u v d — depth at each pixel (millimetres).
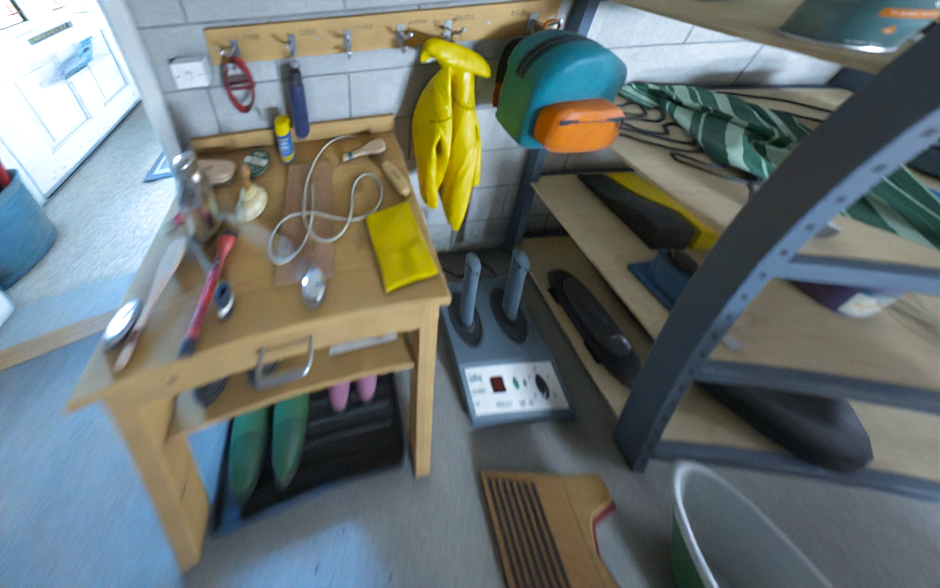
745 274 593
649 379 802
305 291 555
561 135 666
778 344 787
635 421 869
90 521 908
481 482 888
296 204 711
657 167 715
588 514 842
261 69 785
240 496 859
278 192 746
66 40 1764
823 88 988
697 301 666
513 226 1205
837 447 897
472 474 895
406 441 925
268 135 867
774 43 510
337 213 690
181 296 582
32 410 1061
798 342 796
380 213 677
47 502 941
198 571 841
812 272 588
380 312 547
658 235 880
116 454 966
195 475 796
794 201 524
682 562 793
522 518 844
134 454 634
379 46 776
